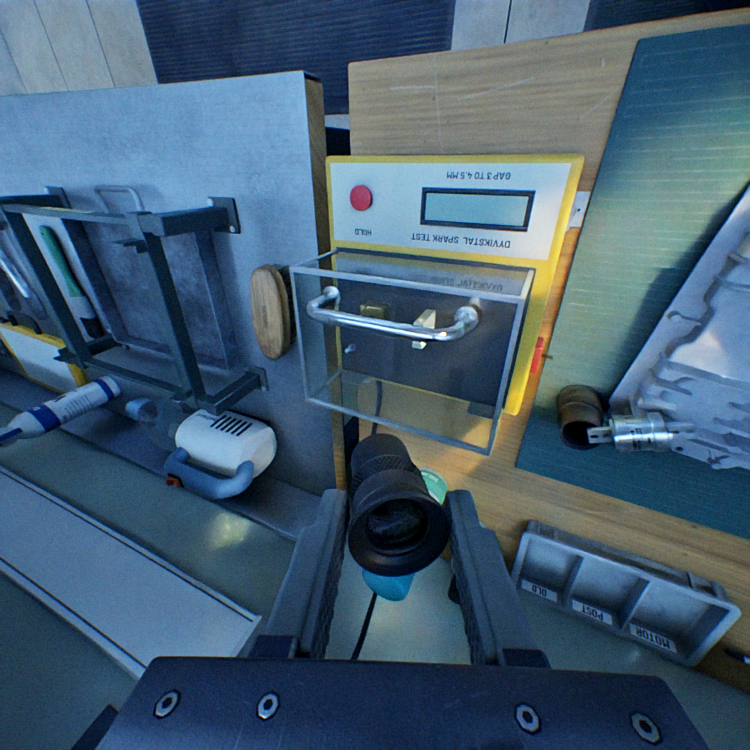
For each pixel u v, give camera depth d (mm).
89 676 429
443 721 68
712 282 246
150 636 427
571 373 324
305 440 566
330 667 77
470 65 256
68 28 1395
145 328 612
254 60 1145
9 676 432
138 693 75
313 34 1041
